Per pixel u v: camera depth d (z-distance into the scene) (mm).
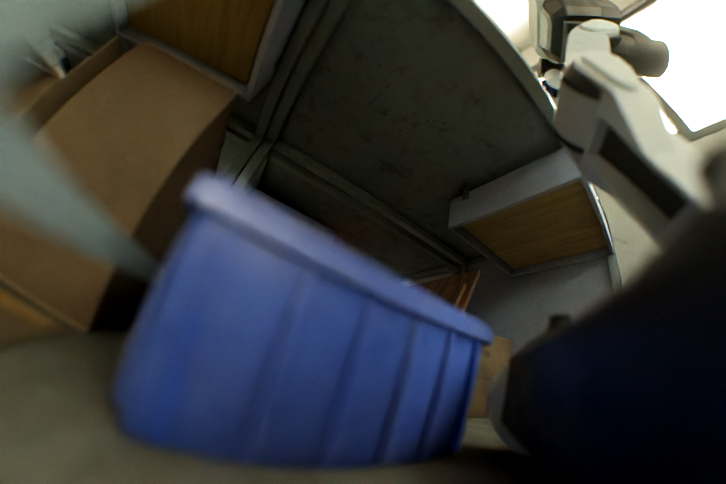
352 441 209
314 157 944
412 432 256
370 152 852
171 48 435
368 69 574
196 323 151
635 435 52
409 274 1750
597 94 256
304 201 1240
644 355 64
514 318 963
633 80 197
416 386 274
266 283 199
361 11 436
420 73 549
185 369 144
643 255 666
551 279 890
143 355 128
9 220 160
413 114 669
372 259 1677
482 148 701
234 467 138
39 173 52
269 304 196
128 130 300
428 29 442
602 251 709
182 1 318
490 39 397
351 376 216
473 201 802
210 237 177
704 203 53
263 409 161
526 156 666
